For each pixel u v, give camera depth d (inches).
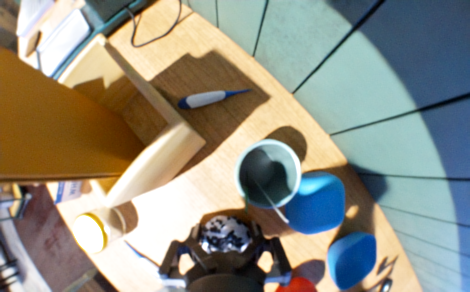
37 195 38.34
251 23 7.43
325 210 7.56
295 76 8.20
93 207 8.49
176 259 5.80
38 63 7.83
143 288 7.95
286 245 8.89
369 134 6.42
